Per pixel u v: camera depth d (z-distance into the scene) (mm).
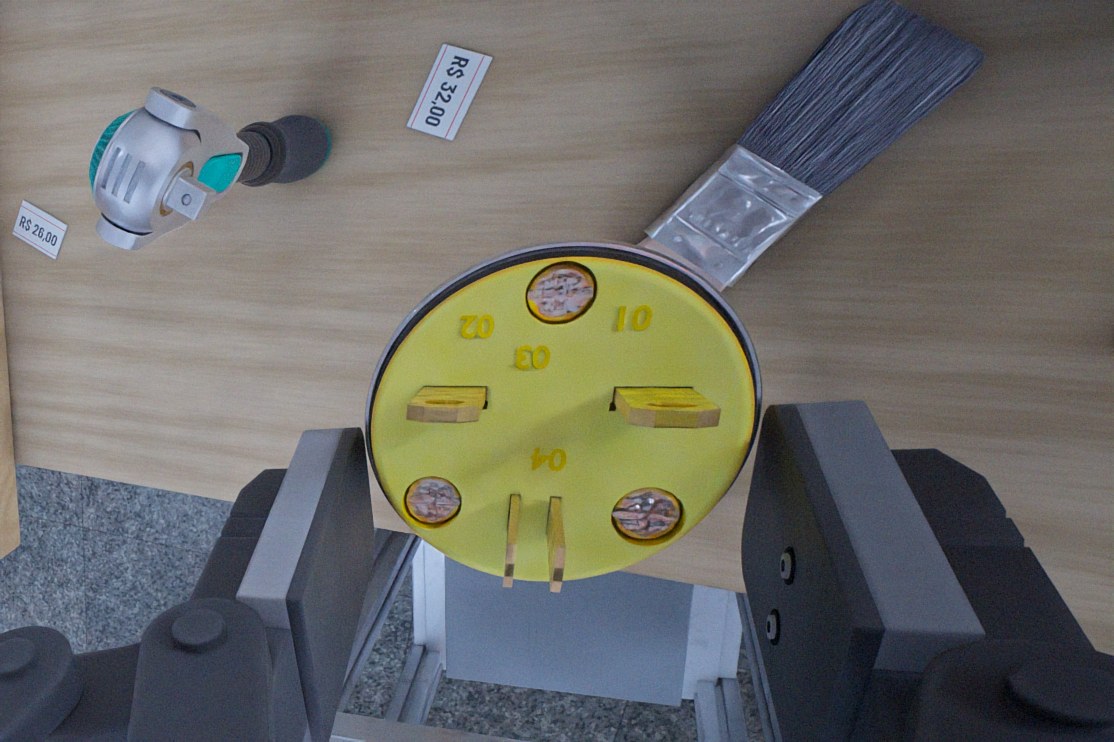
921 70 290
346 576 100
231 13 405
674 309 83
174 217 291
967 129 298
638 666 996
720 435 84
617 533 91
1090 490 320
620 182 355
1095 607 333
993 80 290
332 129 403
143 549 1621
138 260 484
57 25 452
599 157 355
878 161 313
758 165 319
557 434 91
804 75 305
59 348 537
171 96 263
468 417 80
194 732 71
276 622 85
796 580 75
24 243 519
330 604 93
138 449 538
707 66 326
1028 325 310
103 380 530
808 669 71
